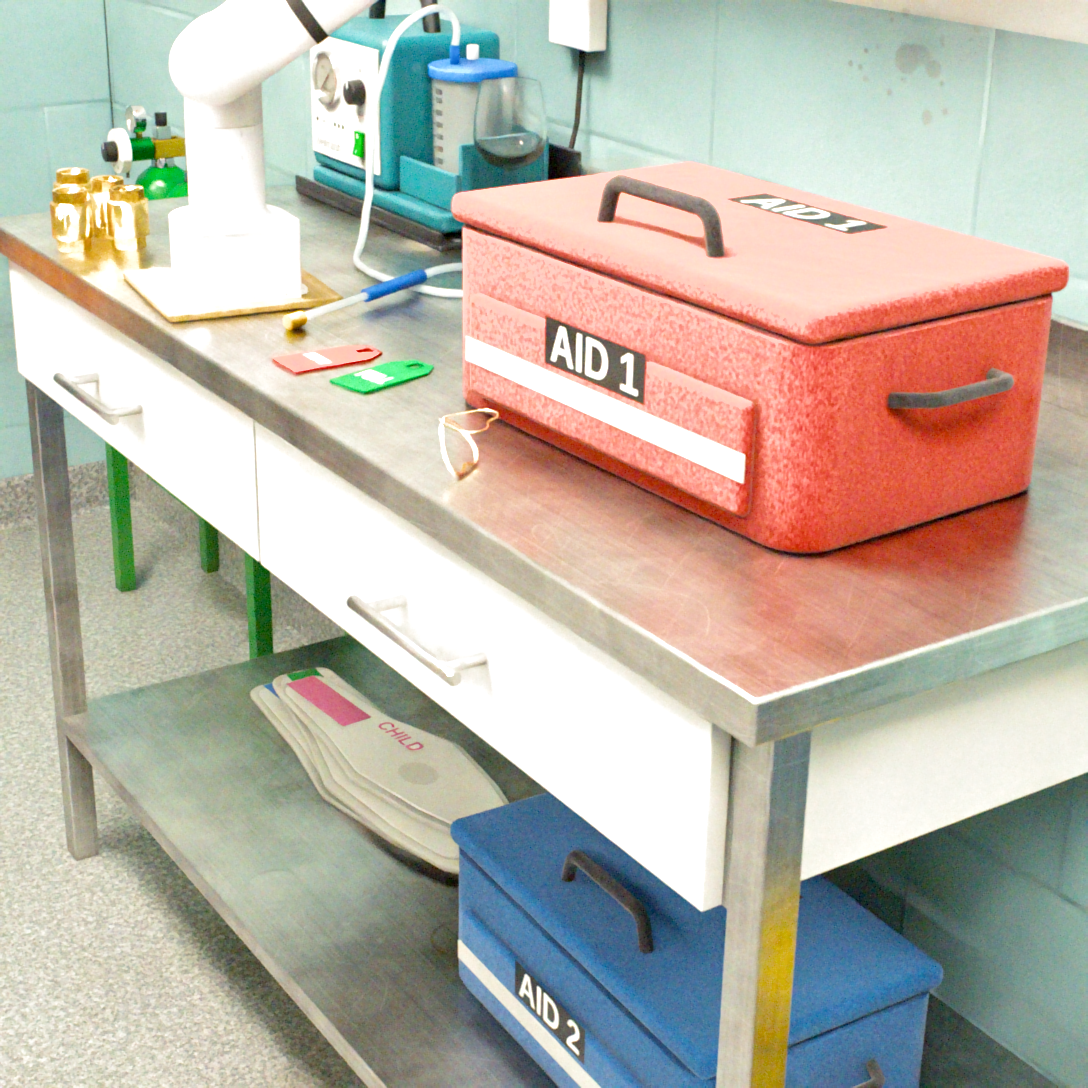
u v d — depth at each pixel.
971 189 1.793
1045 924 1.900
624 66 2.217
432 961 2.066
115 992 2.374
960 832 1.983
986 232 1.788
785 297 1.351
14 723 3.018
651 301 1.455
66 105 3.569
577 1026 1.783
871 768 1.344
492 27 2.440
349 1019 1.969
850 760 1.328
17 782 2.847
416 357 1.835
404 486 1.525
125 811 2.776
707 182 1.709
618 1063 1.739
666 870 1.320
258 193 1.985
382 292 2.000
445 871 2.232
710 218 1.449
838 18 1.900
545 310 1.571
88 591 3.493
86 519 3.816
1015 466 1.504
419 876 2.221
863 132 1.901
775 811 1.244
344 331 1.912
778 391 1.360
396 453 1.584
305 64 2.903
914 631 1.281
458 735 2.541
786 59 1.977
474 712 1.516
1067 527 1.460
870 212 1.609
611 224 1.549
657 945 1.778
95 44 3.560
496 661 1.469
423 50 2.298
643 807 1.330
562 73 2.327
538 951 1.853
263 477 1.783
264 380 1.759
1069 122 1.679
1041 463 1.593
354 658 2.750
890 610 1.311
